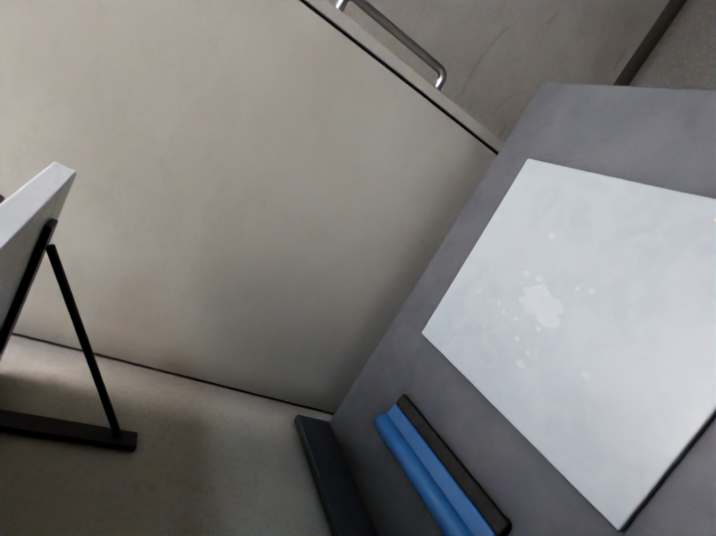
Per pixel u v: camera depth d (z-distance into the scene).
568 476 0.363
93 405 0.487
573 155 0.487
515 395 0.431
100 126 0.458
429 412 0.526
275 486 0.526
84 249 0.502
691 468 0.307
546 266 0.455
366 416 0.620
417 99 0.565
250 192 0.541
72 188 0.473
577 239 0.436
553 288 0.439
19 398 0.445
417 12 1.108
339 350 0.691
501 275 0.501
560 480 0.375
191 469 0.482
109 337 0.555
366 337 0.699
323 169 0.561
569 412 0.381
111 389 0.524
